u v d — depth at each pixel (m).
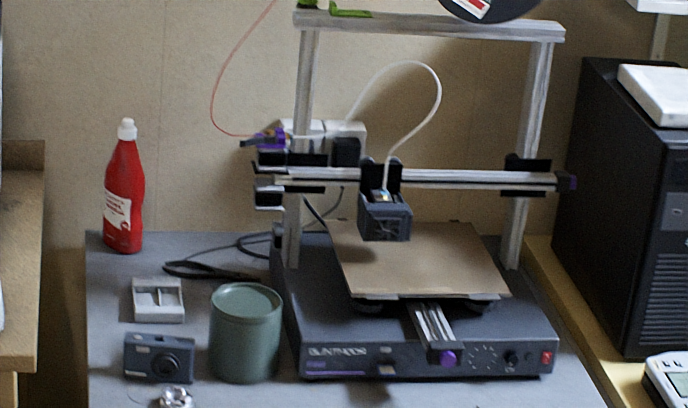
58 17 2.190
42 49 2.209
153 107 2.286
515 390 2.009
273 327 1.936
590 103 2.252
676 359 2.039
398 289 1.988
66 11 2.188
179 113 2.298
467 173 2.095
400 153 2.399
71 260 2.380
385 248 2.103
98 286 2.168
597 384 2.137
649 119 2.043
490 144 2.420
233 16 2.241
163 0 2.209
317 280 2.101
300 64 2.010
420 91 2.355
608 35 2.368
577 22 2.347
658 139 1.981
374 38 2.299
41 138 2.274
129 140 2.213
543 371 2.028
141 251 2.291
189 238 2.352
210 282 2.219
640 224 2.043
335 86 2.325
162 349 1.913
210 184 2.363
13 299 1.884
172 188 2.355
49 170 2.301
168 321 2.083
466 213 2.471
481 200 2.465
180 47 2.249
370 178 2.048
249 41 2.265
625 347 2.091
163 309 2.081
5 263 1.975
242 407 1.902
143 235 2.345
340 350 1.952
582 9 2.338
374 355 1.965
